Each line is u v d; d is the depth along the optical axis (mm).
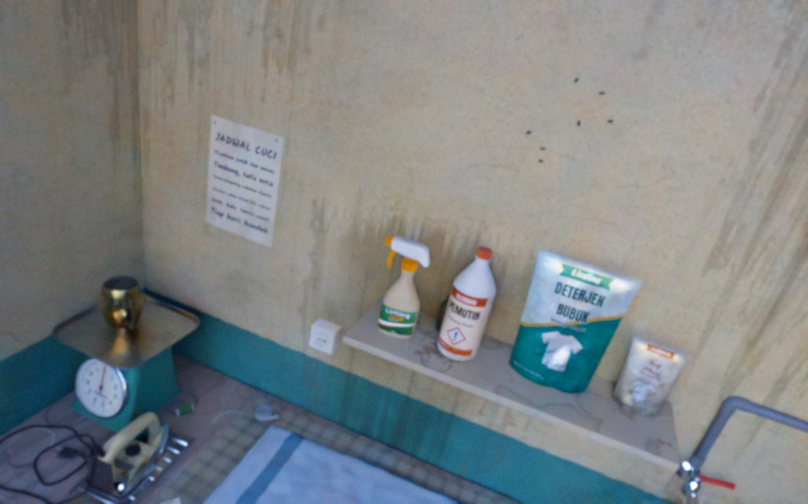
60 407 1340
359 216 1230
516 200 1085
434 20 1016
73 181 1232
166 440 1268
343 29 1085
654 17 886
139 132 1370
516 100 1015
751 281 979
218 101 1255
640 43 907
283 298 1401
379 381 1385
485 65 1012
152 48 1269
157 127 1349
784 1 816
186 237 1448
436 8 1006
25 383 1285
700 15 862
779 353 1006
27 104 1070
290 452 1341
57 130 1151
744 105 885
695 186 956
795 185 899
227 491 1200
